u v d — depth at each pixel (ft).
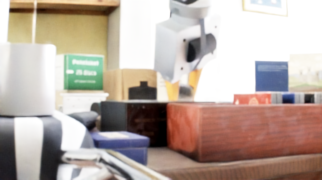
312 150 1.494
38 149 0.659
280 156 1.455
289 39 10.327
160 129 1.815
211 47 2.226
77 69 3.673
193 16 2.059
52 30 8.155
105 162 0.589
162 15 9.036
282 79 9.293
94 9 8.338
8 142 0.640
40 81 0.862
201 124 1.373
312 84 3.676
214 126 1.385
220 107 1.392
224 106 1.398
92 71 3.784
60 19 8.216
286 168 1.421
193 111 1.430
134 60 7.602
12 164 0.638
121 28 7.514
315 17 10.706
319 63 3.635
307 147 1.487
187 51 2.170
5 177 0.630
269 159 1.421
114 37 7.951
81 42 8.380
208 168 1.313
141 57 7.651
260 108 1.432
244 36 9.805
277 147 1.451
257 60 9.344
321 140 1.506
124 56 7.533
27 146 0.652
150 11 7.721
